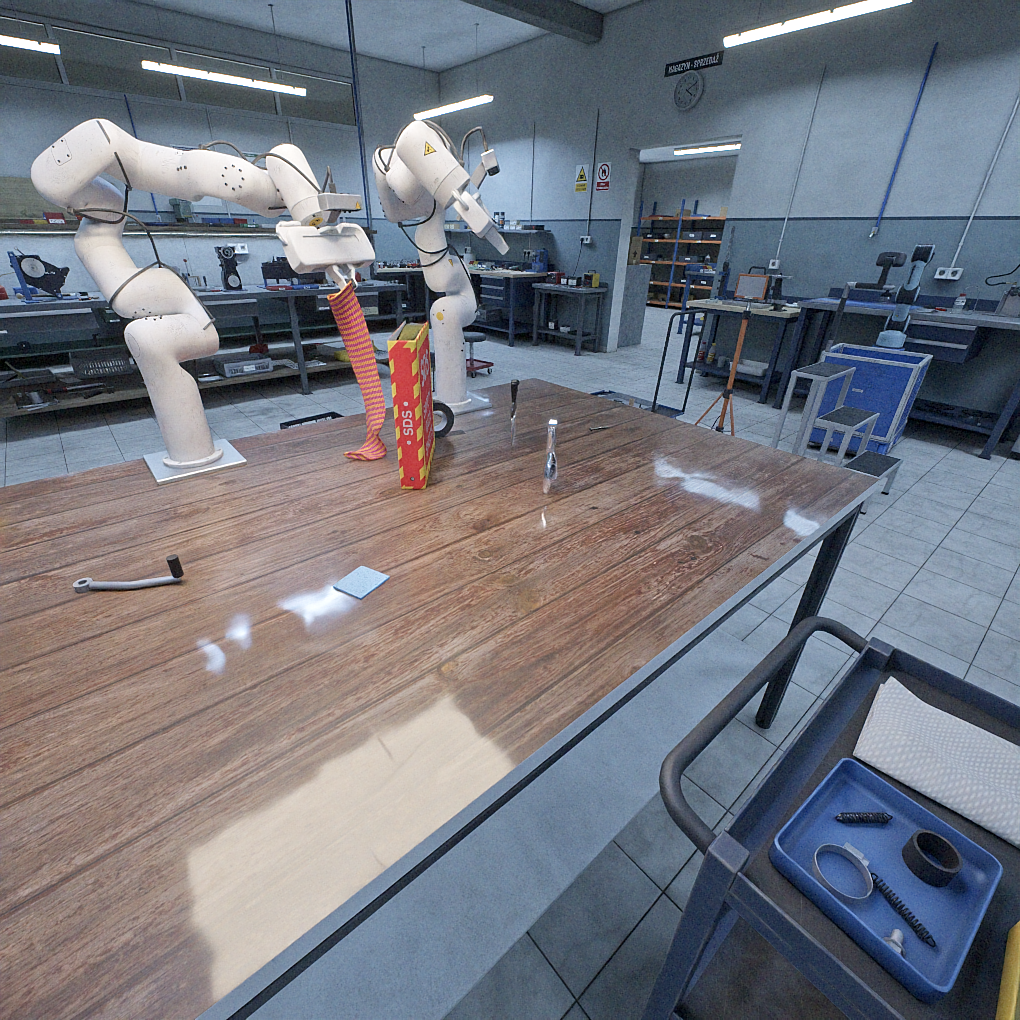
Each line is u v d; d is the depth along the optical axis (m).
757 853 0.496
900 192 3.980
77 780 0.508
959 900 0.460
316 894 0.424
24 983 0.371
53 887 0.425
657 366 5.986
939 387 4.160
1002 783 0.557
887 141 3.947
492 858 1.029
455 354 1.511
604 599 0.775
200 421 1.144
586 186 6.086
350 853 0.453
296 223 0.958
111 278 1.011
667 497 1.081
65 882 0.428
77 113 5.254
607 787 1.165
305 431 1.399
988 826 0.512
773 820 0.524
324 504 1.028
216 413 4.202
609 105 5.566
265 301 7.050
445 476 1.156
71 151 0.910
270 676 0.630
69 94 5.169
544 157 6.421
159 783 0.506
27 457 3.345
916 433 4.052
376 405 1.138
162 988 0.370
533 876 1.001
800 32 4.146
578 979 1.044
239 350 6.394
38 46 4.341
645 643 0.692
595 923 1.130
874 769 0.576
